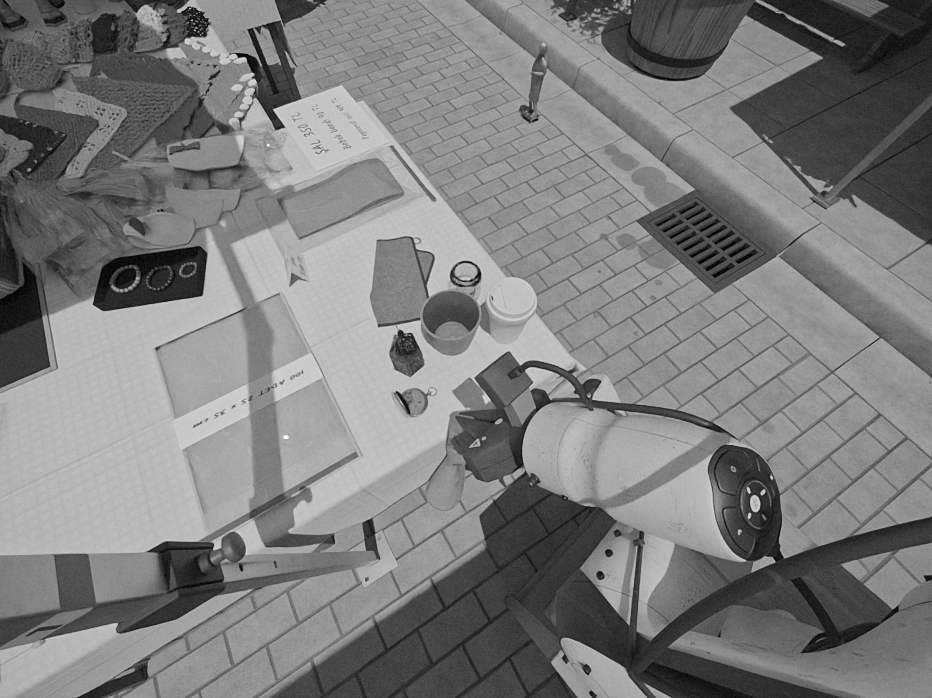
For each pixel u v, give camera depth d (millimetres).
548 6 2588
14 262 832
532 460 366
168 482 666
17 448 694
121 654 678
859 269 1630
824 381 1541
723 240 1864
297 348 765
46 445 696
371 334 790
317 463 667
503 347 775
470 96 2369
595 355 1598
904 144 1962
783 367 1570
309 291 838
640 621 261
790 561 155
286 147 1042
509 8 2586
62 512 648
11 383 743
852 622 589
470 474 1399
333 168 1006
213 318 809
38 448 694
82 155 1020
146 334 794
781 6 2553
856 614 594
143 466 679
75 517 644
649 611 268
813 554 149
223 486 652
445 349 725
